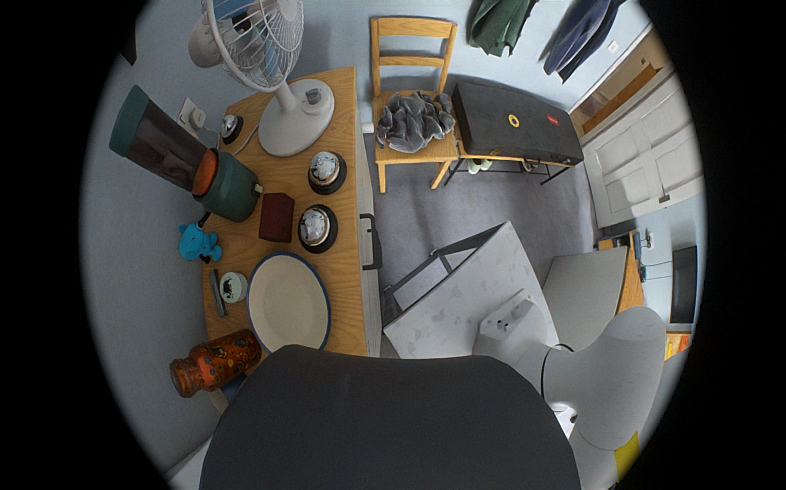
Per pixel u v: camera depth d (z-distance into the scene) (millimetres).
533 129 861
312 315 331
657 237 548
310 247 343
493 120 849
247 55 187
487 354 329
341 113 403
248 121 399
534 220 1349
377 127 832
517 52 688
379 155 894
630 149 761
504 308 387
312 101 355
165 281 213
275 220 310
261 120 380
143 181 150
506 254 416
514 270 411
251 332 317
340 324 336
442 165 1042
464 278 405
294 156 383
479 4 488
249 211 347
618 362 66
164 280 210
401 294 1238
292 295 334
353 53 760
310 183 367
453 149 913
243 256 346
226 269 339
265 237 305
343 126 397
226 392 215
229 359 215
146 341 115
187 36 155
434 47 753
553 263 1283
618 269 576
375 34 623
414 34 638
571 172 1456
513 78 875
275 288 335
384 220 1307
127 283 97
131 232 120
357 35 664
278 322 324
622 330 77
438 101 898
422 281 1254
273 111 369
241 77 147
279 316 326
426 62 774
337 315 338
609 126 992
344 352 328
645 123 473
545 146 848
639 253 714
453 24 580
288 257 335
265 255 349
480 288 403
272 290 334
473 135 826
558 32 461
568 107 969
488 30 512
